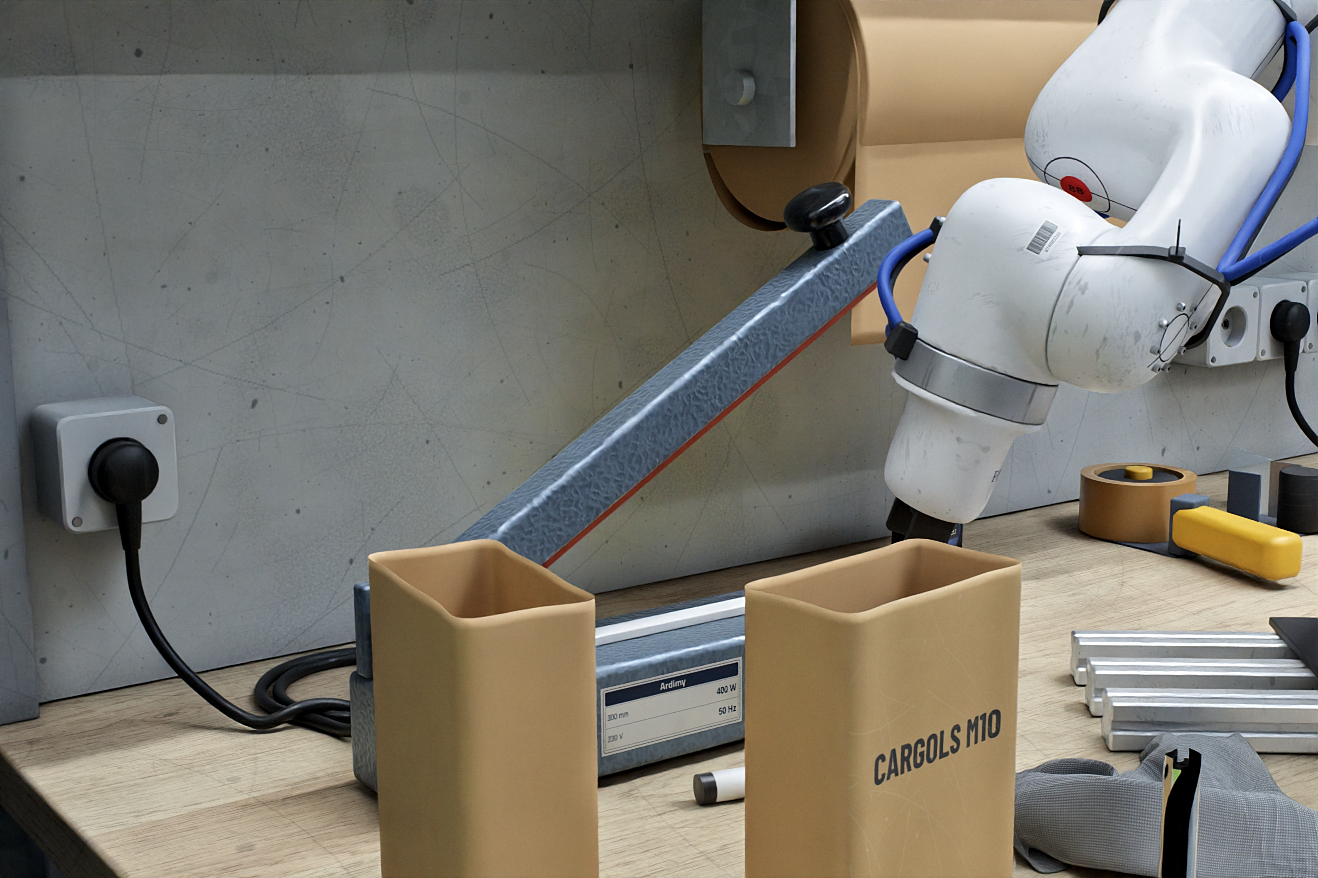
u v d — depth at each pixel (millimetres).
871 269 1125
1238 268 809
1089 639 1198
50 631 1178
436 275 1300
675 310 1426
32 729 1138
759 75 1251
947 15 1253
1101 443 1738
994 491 1664
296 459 1259
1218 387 1827
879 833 734
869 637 711
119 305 1171
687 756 1081
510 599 813
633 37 1365
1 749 1105
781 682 737
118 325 1173
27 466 1153
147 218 1173
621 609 1387
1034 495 1696
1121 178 859
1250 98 840
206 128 1187
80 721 1151
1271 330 1776
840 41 1223
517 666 717
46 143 1129
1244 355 1756
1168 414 1789
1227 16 873
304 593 1278
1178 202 816
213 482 1227
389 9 1248
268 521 1254
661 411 1049
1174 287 811
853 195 1259
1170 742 973
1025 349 839
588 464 1026
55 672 1184
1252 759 1013
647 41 1373
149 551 1208
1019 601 779
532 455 1370
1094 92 864
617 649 1051
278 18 1203
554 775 732
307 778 1052
